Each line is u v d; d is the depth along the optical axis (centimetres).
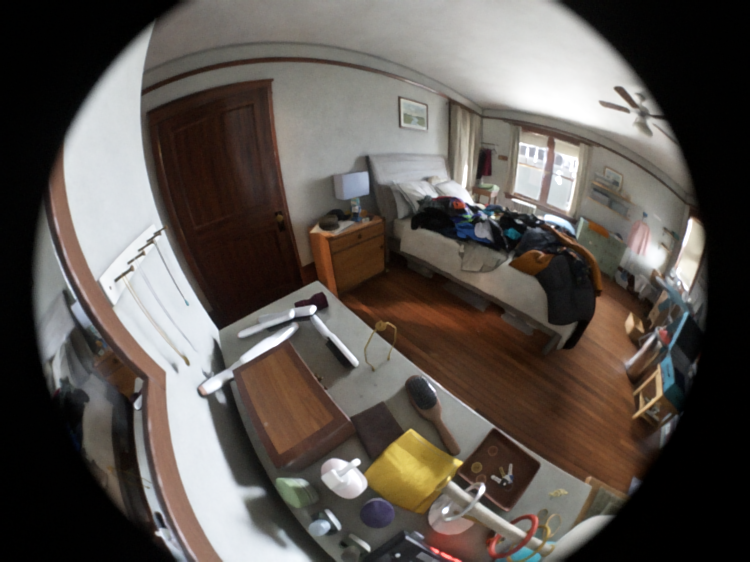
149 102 38.8
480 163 344.4
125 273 14.9
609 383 78.1
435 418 37.4
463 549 10.8
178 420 17.5
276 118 120.5
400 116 192.2
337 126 158.3
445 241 170.4
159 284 32.3
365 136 182.5
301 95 120.5
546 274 106.9
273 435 27.2
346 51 111.5
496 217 195.0
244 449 31.7
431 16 50.2
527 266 119.3
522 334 149.8
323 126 150.1
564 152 209.3
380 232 200.1
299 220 183.5
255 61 76.1
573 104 96.4
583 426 64.7
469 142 288.0
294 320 61.5
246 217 135.9
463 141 267.8
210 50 44.6
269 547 8.5
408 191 206.2
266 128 106.3
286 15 41.2
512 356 134.0
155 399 13.5
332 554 12.7
